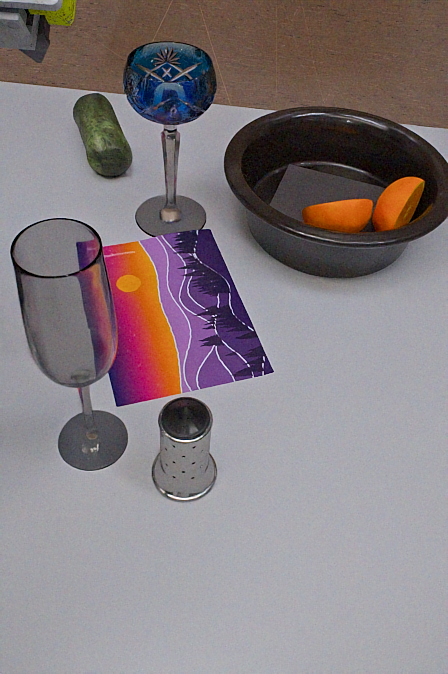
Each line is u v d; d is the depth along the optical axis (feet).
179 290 2.113
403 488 1.686
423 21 2.551
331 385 1.895
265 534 1.579
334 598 1.487
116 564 1.508
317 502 1.644
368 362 1.962
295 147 2.470
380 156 2.440
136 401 1.813
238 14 2.600
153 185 2.483
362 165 2.501
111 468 1.672
